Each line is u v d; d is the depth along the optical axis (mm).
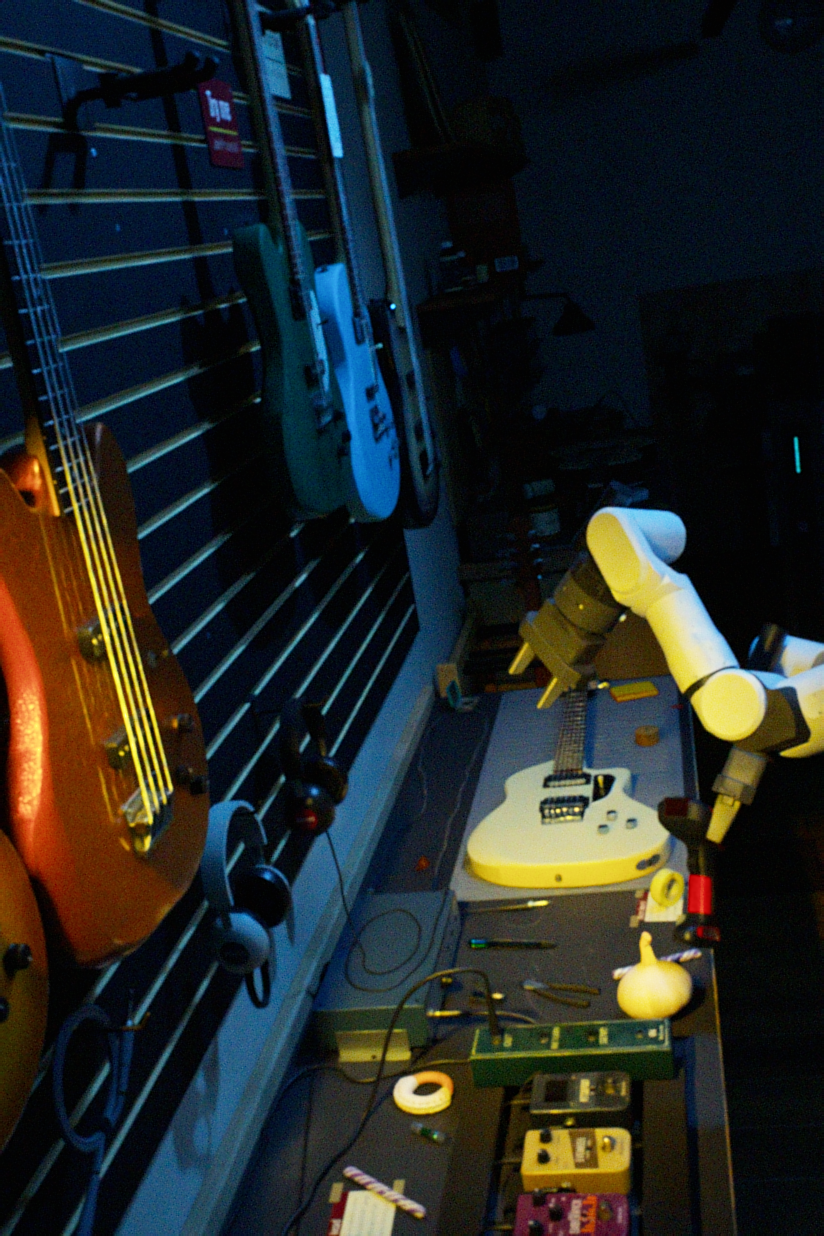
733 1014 3099
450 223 4391
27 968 951
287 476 1794
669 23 5932
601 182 6194
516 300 6215
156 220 1710
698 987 1835
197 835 1301
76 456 1105
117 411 1526
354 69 2478
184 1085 1505
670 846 2200
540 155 6202
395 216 3476
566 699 2831
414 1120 1660
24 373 1046
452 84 4901
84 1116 1264
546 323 6437
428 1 4415
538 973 1939
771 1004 3110
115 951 1099
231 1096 1692
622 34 5980
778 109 5967
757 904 3552
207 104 1951
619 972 1885
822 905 3490
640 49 5987
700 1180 1472
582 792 2396
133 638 1162
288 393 1787
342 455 2008
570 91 6092
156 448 1668
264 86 1783
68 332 1419
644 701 2894
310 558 2259
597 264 6312
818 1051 2911
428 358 3692
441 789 2635
